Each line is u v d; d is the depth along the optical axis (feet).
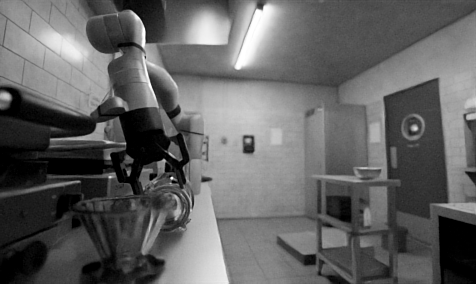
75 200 1.063
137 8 5.676
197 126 3.044
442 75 8.368
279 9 7.621
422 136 9.280
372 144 11.969
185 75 13.555
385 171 11.032
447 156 8.124
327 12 7.719
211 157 13.345
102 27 1.326
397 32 8.792
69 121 0.833
